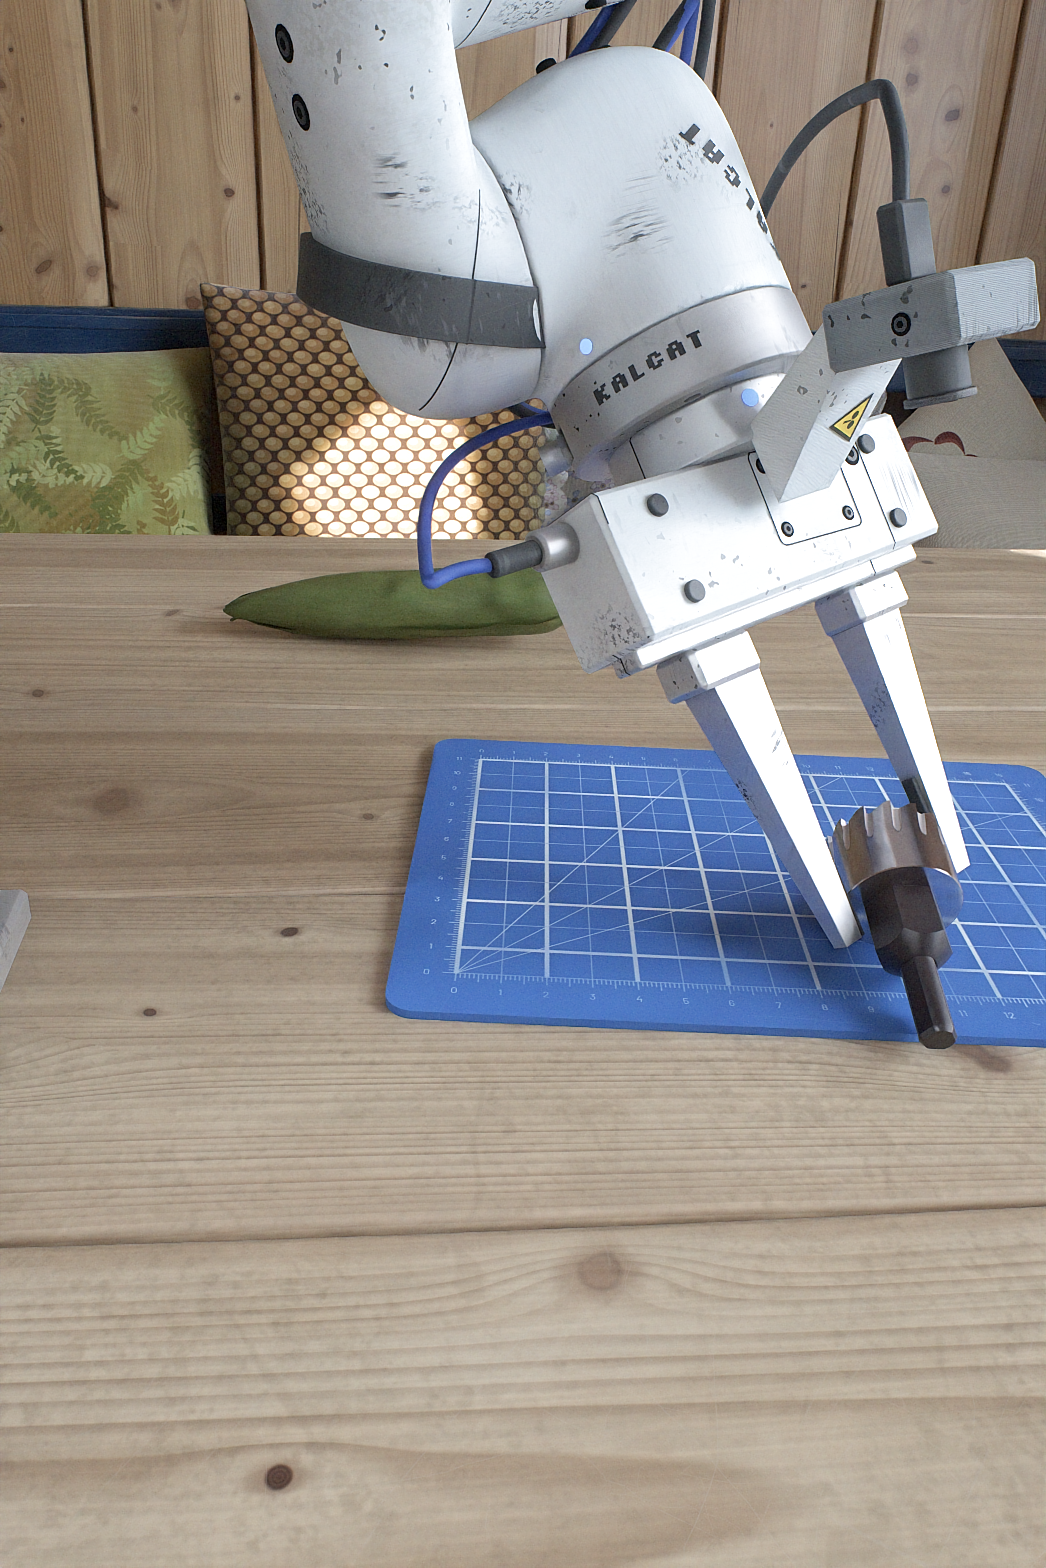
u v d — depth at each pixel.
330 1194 0.257
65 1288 0.232
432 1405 0.213
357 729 0.481
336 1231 0.251
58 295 1.377
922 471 1.300
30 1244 0.245
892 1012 0.320
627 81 0.310
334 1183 0.260
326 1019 0.312
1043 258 1.455
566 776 0.443
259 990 0.322
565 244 0.305
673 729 0.494
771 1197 0.262
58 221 1.343
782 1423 0.212
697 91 0.316
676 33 0.317
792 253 1.428
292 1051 0.300
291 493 1.277
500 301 0.303
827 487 0.330
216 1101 0.282
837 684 0.549
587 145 0.305
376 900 0.366
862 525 0.347
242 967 0.331
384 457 1.275
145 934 0.344
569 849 0.393
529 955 0.337
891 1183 0.267
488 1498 0.198
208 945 0.340
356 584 0.557
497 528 1.323
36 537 0.721
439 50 0.270
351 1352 0.222
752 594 0.318
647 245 0.307
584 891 0.370
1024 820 0.426
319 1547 0.189
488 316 0.304
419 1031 0.309
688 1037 0.311
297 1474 0.200
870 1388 0.219
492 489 1.309
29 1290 0.231
